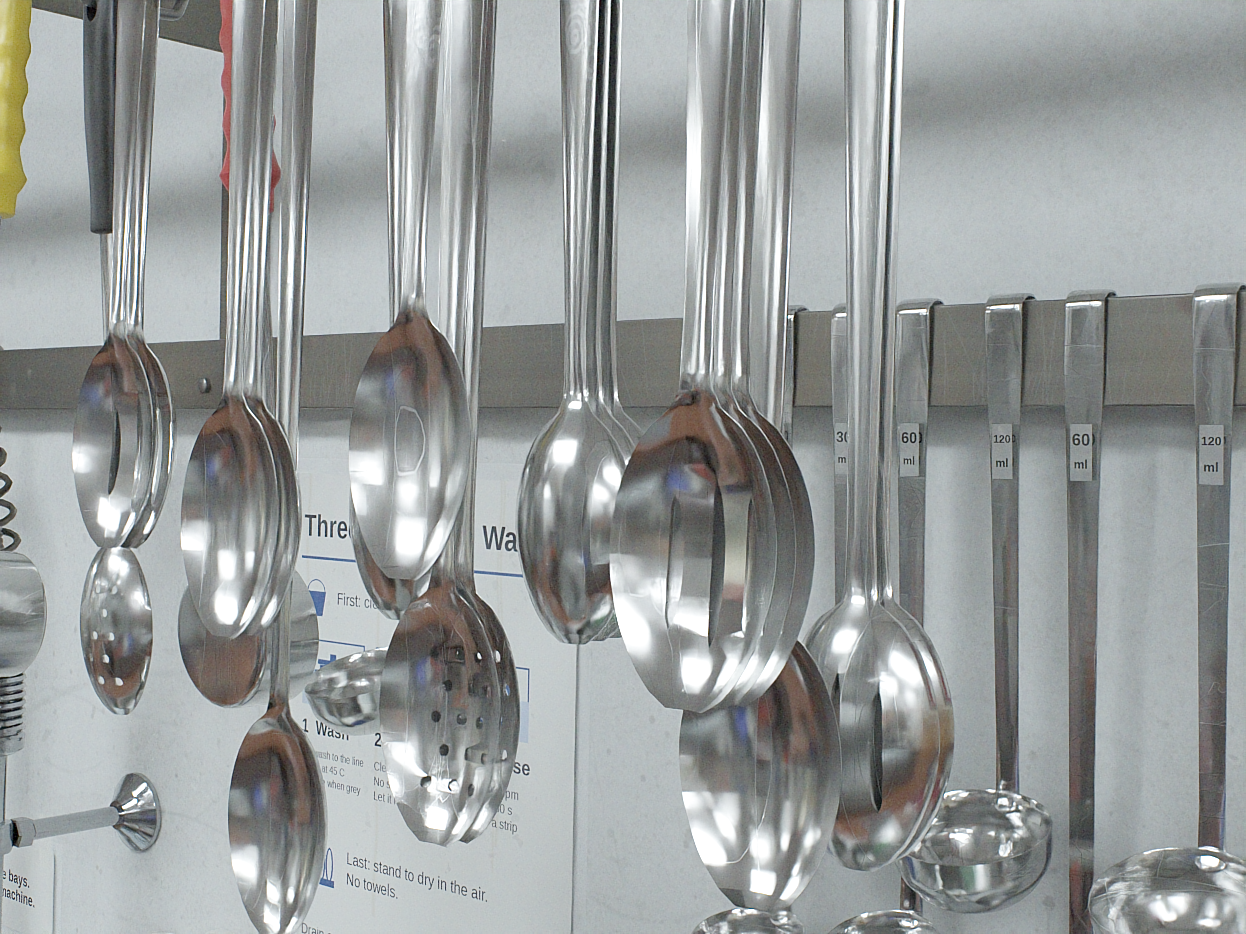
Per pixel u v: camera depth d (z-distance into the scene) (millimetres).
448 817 627
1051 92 806
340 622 1146
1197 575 724
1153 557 772
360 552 747
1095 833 790
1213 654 722
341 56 1152
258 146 688
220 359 1182
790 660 545
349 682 1071
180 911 1272
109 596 889
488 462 1057
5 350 1374
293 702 1179
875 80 581
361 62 1138
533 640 1026
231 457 694
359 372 1084
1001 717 793
